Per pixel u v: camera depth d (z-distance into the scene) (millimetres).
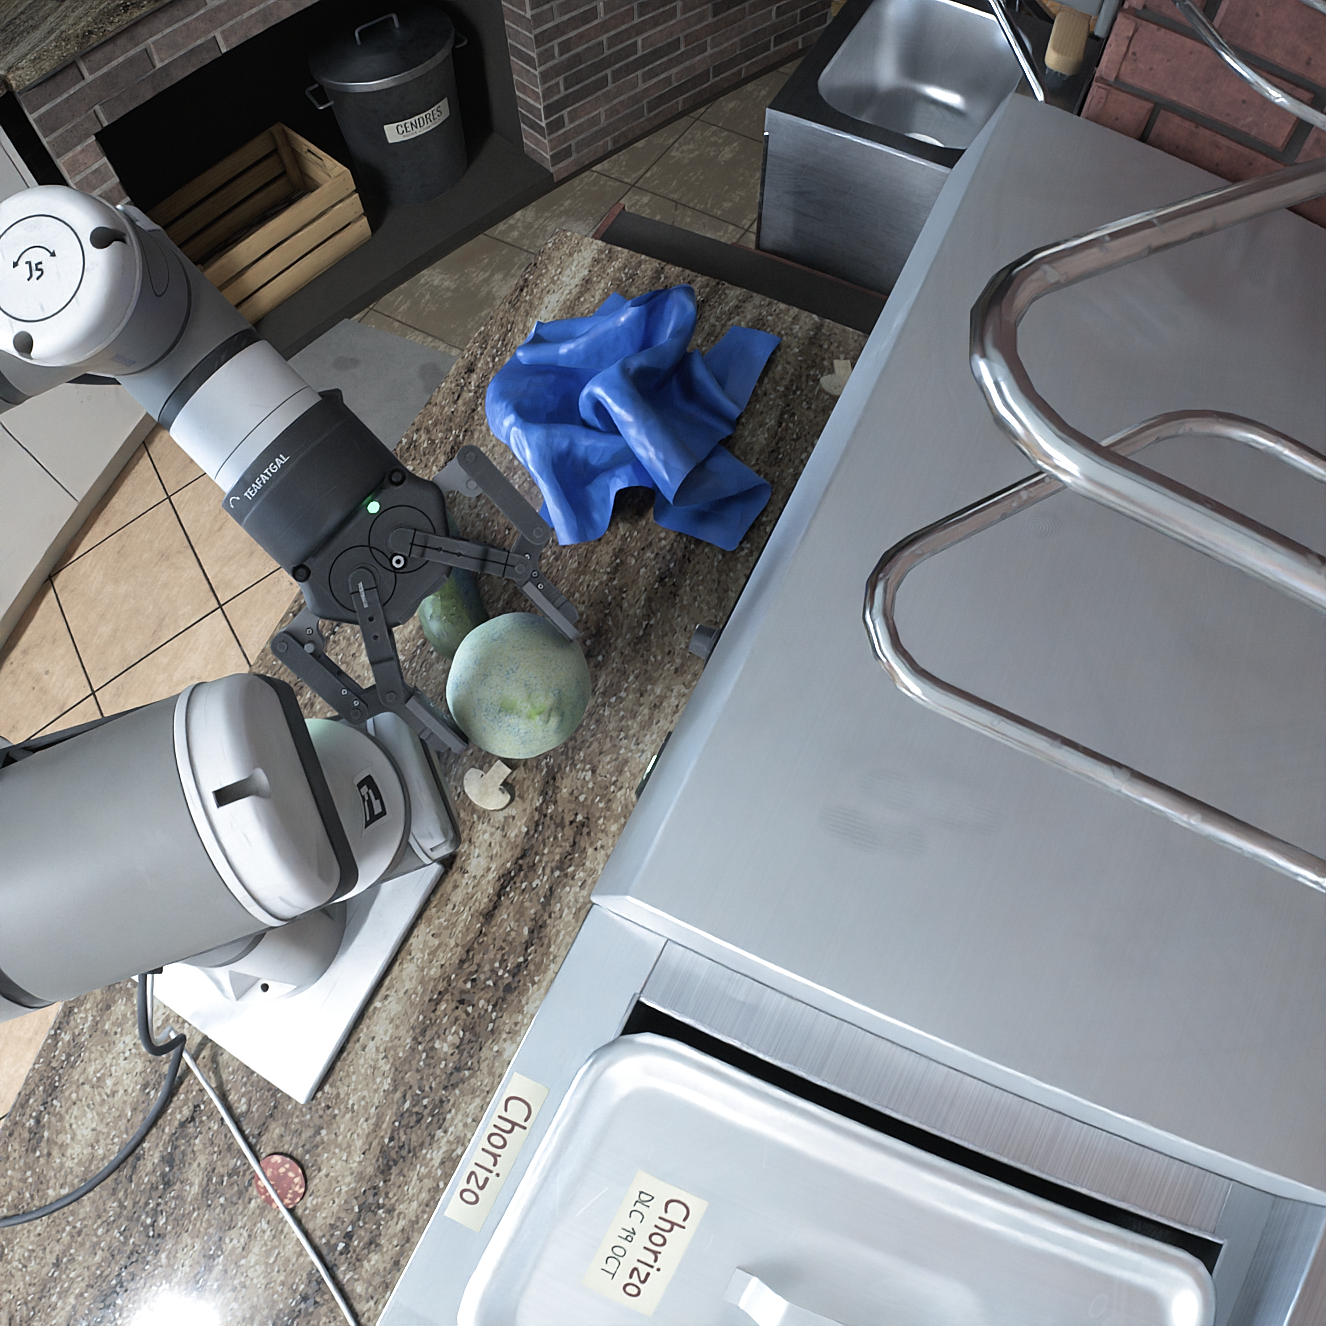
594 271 854
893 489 420
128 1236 562
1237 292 469
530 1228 372
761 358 796
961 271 469
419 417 797
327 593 432
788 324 828
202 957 506
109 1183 575
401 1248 567
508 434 725
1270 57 457
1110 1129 383
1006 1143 398
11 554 1550
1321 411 440
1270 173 153
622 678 710
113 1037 614
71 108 1166
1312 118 313
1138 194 495
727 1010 424
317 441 397
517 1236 369
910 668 223
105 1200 570
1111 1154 394
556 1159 381
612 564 744
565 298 842
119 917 234
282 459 391
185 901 238
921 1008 342
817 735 380
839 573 406
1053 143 510
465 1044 617
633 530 754
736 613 474
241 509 402
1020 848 363
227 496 400
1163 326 458
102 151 1266
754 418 791
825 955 350
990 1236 372
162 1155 585
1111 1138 397
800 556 409
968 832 365
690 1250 374
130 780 236
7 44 1053
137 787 235
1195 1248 382
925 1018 340
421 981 633
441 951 640
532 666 458
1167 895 354
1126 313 460
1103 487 128
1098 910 353
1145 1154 393
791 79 789
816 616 399
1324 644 392
